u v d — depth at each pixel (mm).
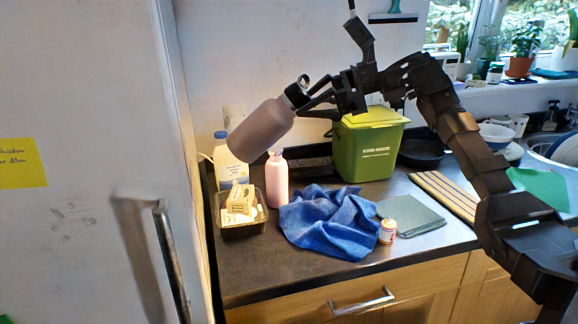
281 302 804
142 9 415
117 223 535
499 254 375
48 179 475
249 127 571
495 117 1487
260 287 744
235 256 835
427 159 1213
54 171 472
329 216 934
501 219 384
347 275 797
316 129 1298
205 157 1220
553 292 342
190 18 1005
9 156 447
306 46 1141
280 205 962
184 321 590
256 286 747
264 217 893
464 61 1496
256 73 1134
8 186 462
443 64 1416
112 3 403
